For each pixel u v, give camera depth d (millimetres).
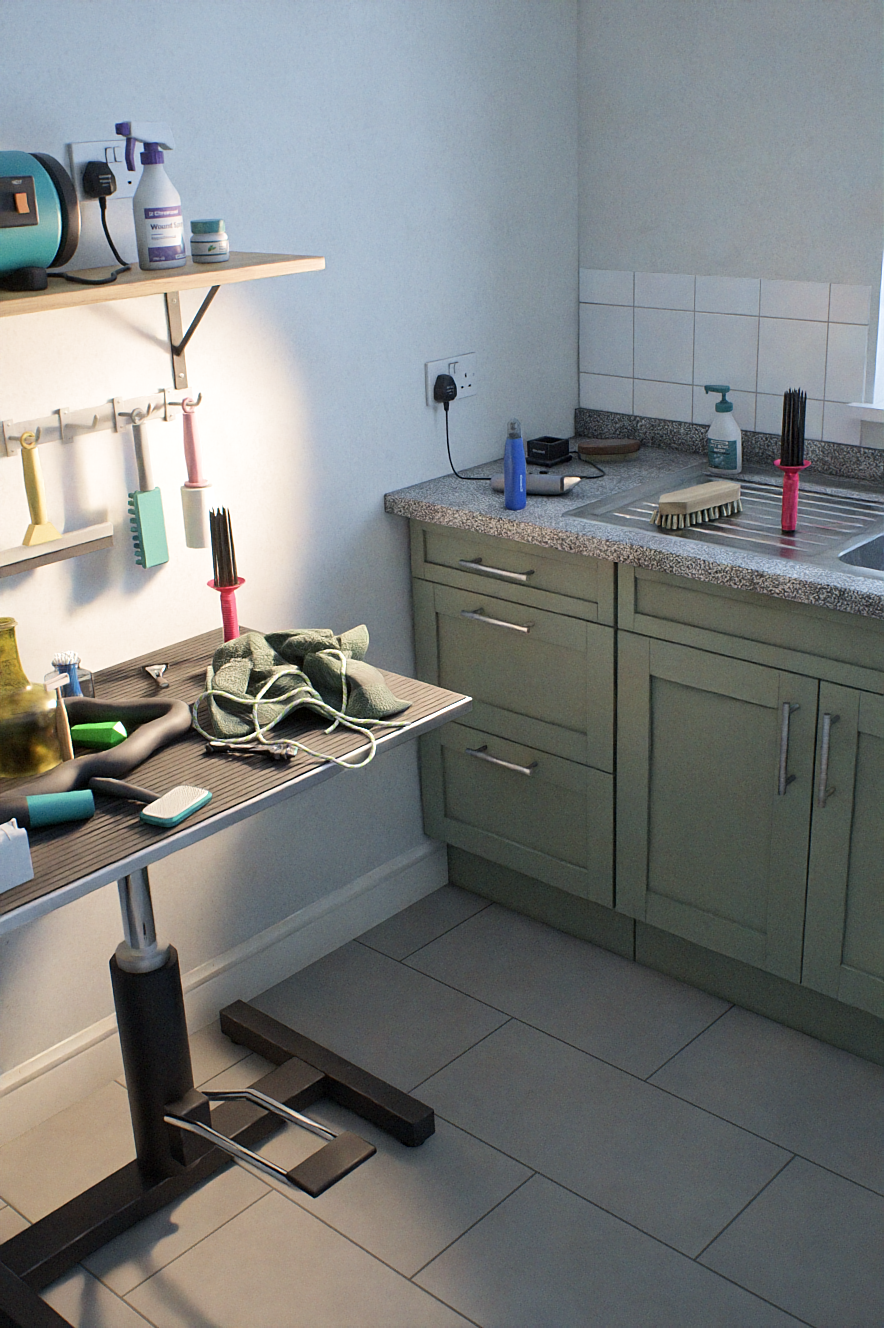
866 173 2616
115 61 2172
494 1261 2157
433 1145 2403
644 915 2736
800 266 2757
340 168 2548
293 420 2595
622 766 2664
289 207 2482
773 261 2792
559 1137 2410
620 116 2925
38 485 2156
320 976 2882
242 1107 2419
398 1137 2404
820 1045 2614
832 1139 2379
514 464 2625
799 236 2740
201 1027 2732
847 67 2581
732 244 2840
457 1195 2291
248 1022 2640
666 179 2897
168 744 2054
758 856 2521
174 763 1996
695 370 2974
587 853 2791
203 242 2198
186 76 2271
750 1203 2250
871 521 2525
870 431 2759
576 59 2952
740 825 2528
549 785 2817
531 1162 2356
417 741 3048
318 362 2609
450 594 2837
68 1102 2528
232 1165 2375
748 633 2399
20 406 2181
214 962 2733
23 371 2172
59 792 1873
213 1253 2192
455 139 2744
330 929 2947
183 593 2494
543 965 2890
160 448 2391
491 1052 2632
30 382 2185
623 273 3023
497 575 2747
